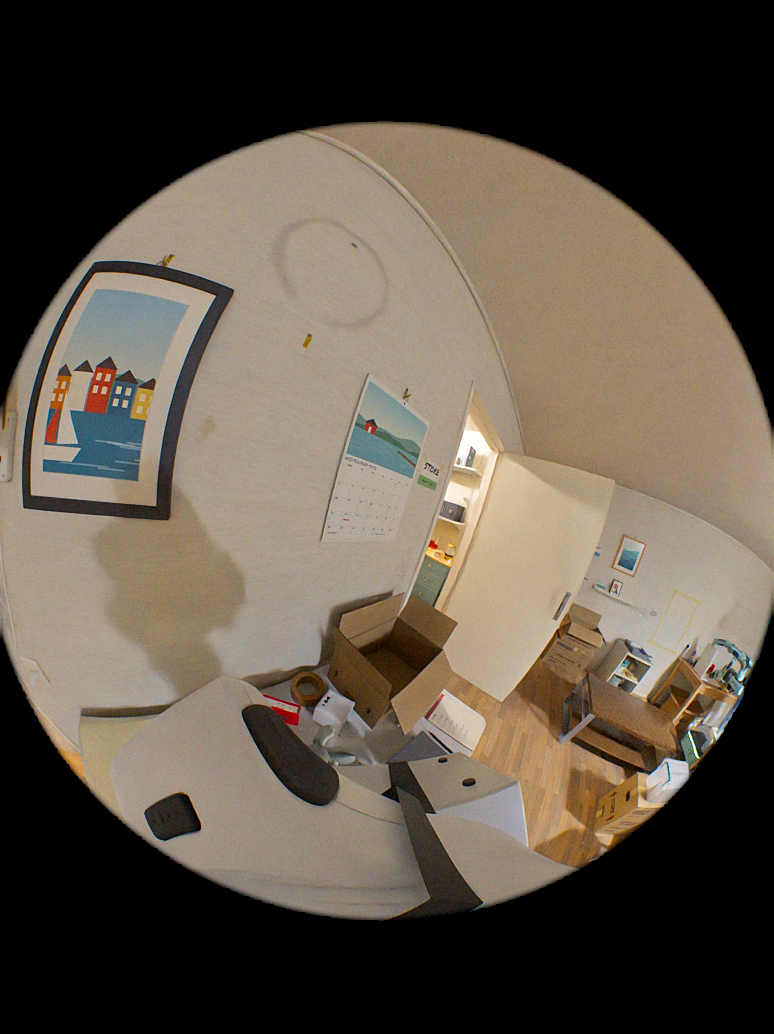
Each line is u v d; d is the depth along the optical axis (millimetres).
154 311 93
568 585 1064
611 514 1685
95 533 138
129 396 128
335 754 310
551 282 329
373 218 196
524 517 1312
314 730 397
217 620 344
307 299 252
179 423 198
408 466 630
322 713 407
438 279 419
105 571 156
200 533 286
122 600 183
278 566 429
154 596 234
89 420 89
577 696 1062
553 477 1174
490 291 514
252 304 199
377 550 674
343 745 376
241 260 137
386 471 568
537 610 1188
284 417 333
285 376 302
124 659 175
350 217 172
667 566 1077
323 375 351
